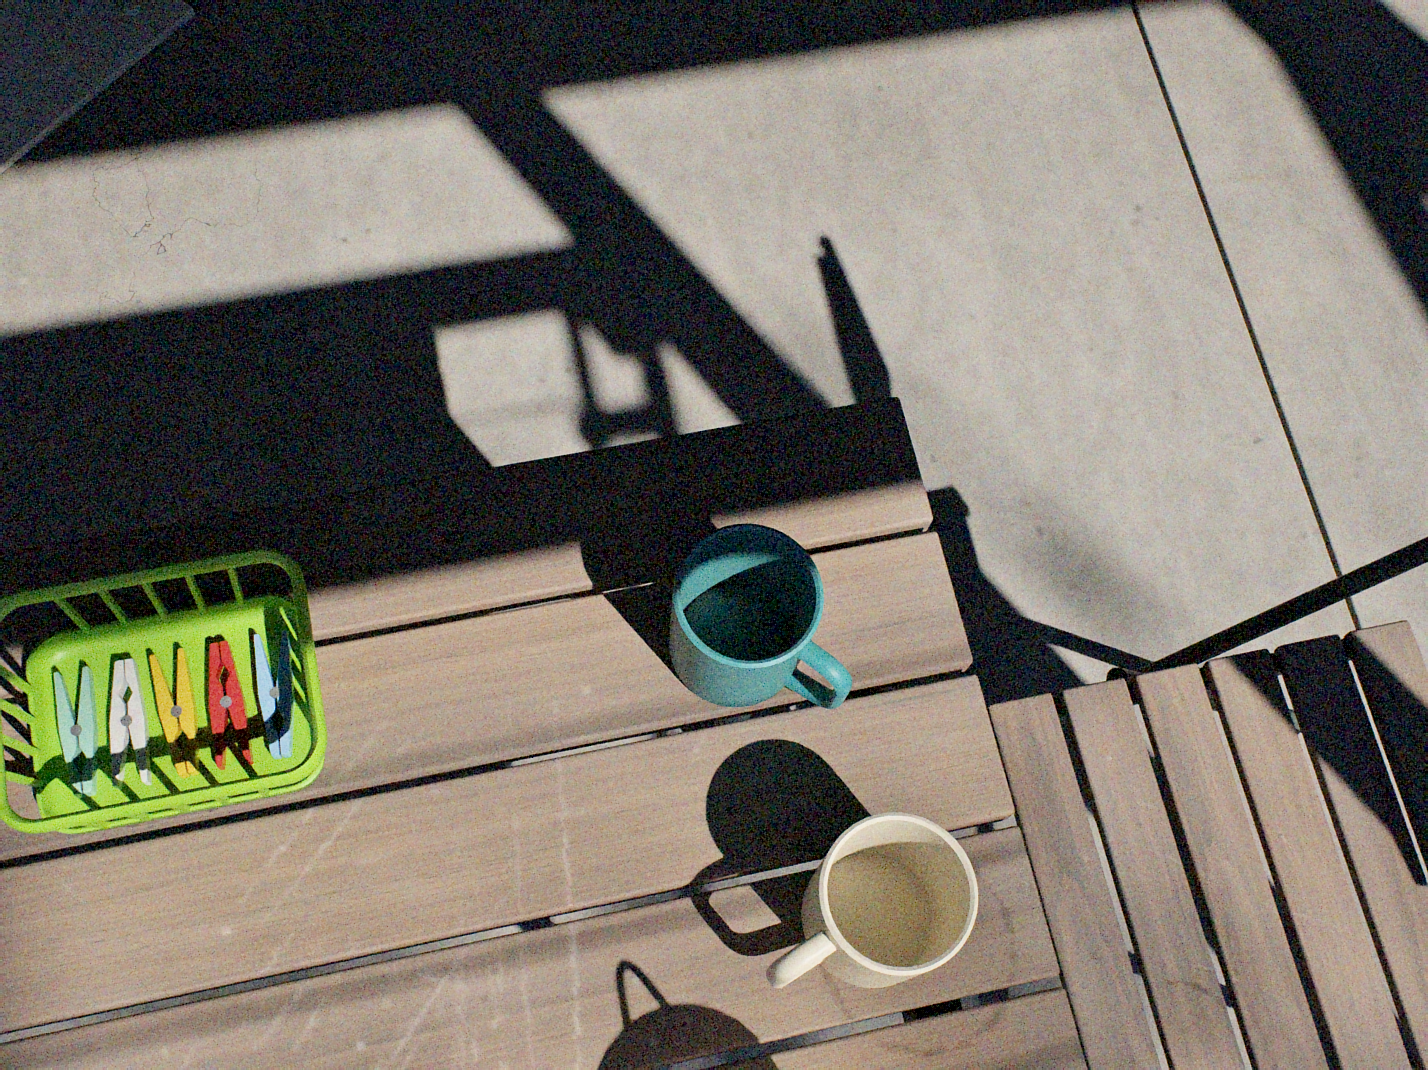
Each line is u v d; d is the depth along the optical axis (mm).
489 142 1925
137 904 900
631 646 969
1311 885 1220
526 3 1995
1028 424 1849
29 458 1753
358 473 1773
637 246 1892
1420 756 1260
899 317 1884
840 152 1954
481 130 1930
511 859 922
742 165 1939
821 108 1974
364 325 1834
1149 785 1237
